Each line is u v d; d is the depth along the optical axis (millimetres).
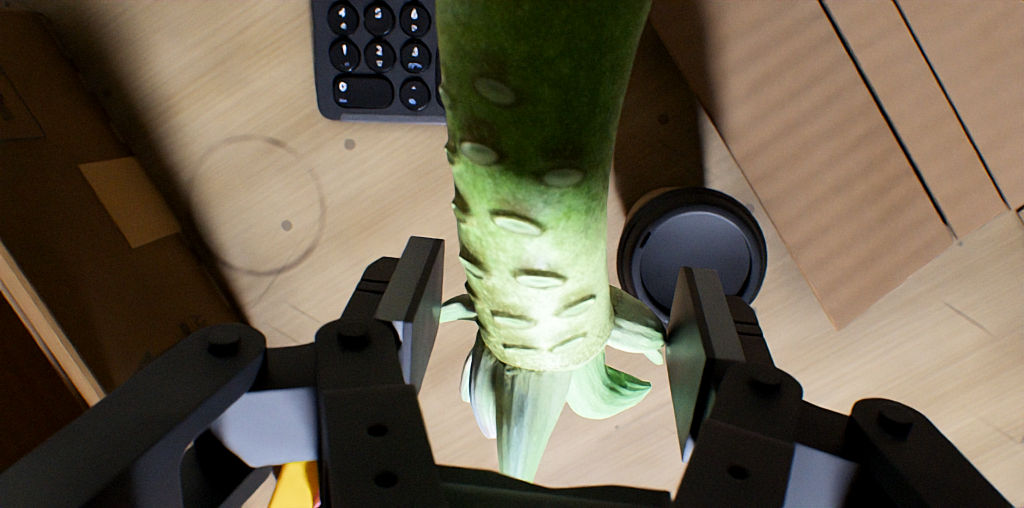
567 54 114
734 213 352
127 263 409
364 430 101
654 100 448
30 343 489
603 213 137
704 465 102
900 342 469
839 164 431
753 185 421
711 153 452
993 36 430
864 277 436
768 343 472
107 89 461
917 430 121
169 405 110
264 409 124
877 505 122
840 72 429
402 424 103
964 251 456
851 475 122
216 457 126
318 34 439
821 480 124
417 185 463
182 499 112
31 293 234
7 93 389
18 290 256
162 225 455
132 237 423
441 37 122
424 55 438
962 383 472
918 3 429
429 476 95
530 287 136
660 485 493
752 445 106
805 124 426
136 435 104
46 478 96
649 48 442
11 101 388
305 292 479
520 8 111
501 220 129
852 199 433
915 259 442
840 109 430
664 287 360
